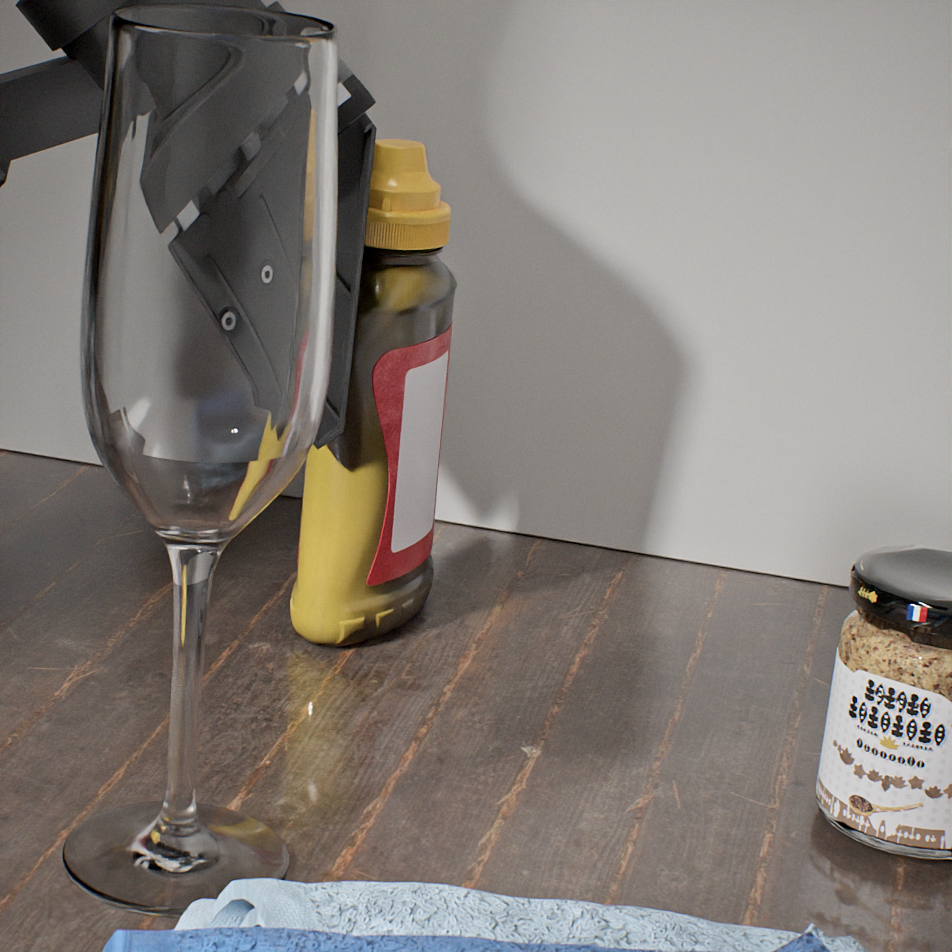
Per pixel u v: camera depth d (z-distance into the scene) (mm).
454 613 746
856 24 742
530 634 733
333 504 696
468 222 797
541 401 808
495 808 613
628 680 703
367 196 647
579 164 780
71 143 830
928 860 602
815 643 744
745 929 485
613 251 785
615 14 763
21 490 830
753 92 757
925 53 739
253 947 402
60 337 853
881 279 763
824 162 757
